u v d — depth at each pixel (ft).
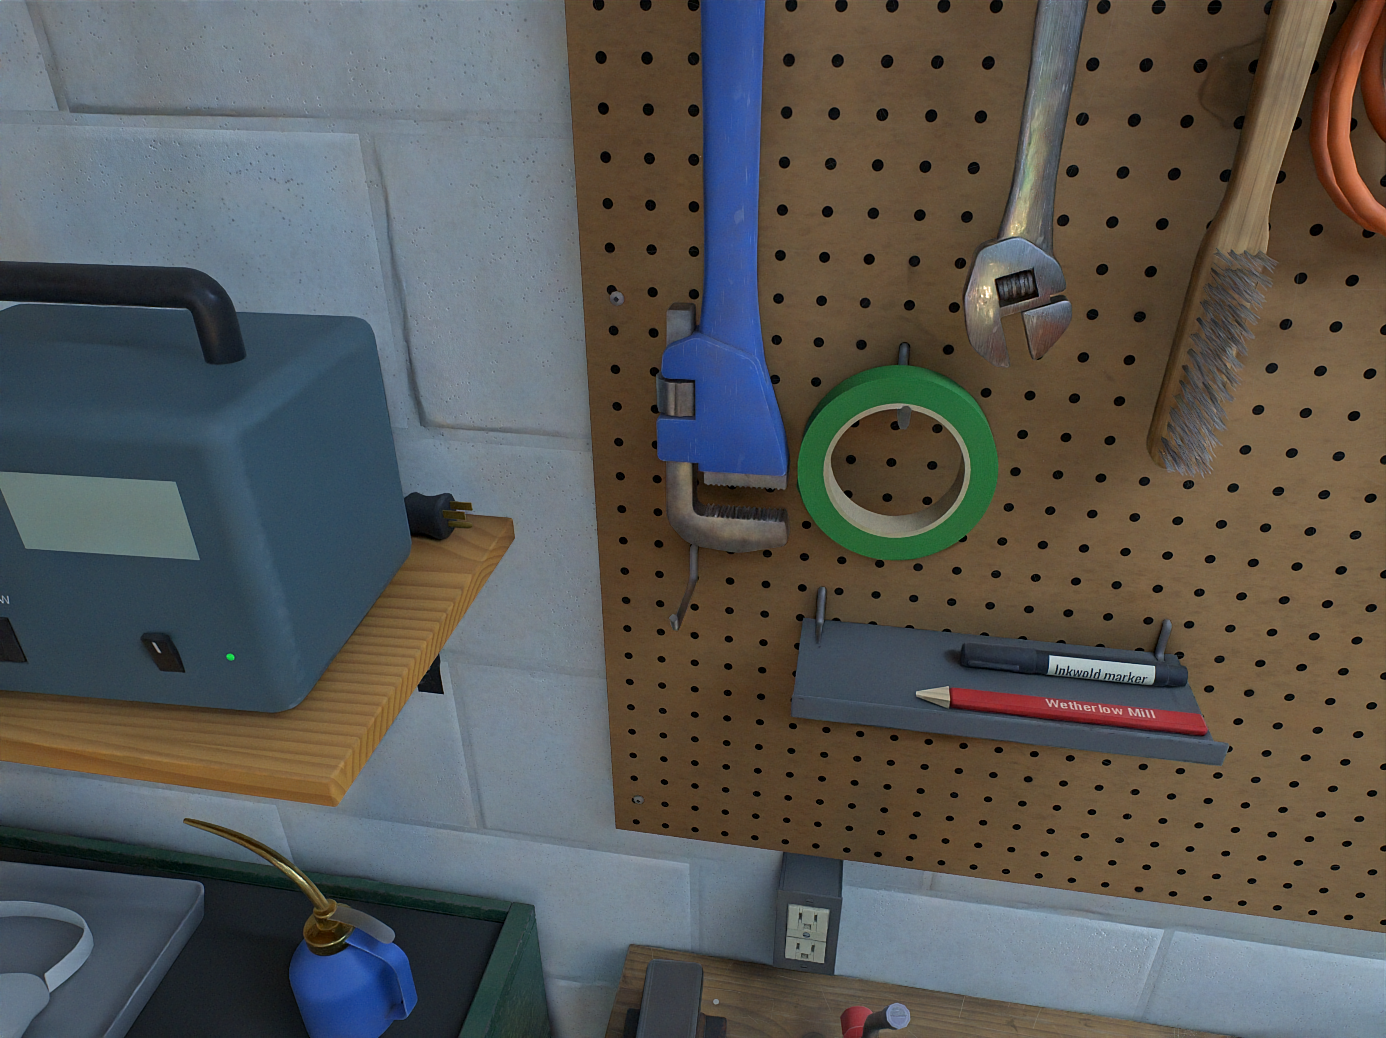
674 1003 2.485
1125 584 2.006
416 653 1.814
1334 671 2.024
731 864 2.761
